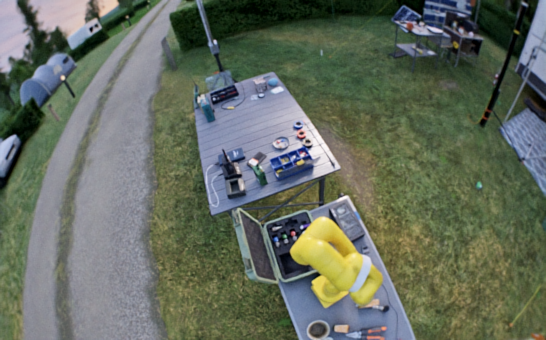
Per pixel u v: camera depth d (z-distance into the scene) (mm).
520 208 1322
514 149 1735
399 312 820
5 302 1354
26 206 2633
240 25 4189
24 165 3697
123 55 6087
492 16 3509
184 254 1806
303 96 2731
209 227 1926
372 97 2569
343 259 629
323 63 3155
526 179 1472
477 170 1745
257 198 1177
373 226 1704
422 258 1452
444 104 2384
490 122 2077
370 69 2969
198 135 1523
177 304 1547
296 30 4169
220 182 1268
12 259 1905
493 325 854
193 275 1689
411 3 4274
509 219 1331
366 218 1755
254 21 4152
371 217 1747
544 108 2036
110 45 9004
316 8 4257
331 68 3032
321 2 4142
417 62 3049
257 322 1419
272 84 1690
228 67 3475
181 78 3594
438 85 2636
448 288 1235
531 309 718
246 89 1750
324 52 3400
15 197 2971
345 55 3281
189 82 3450
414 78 2766
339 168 1204
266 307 1479
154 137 2749
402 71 2861
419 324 1149
